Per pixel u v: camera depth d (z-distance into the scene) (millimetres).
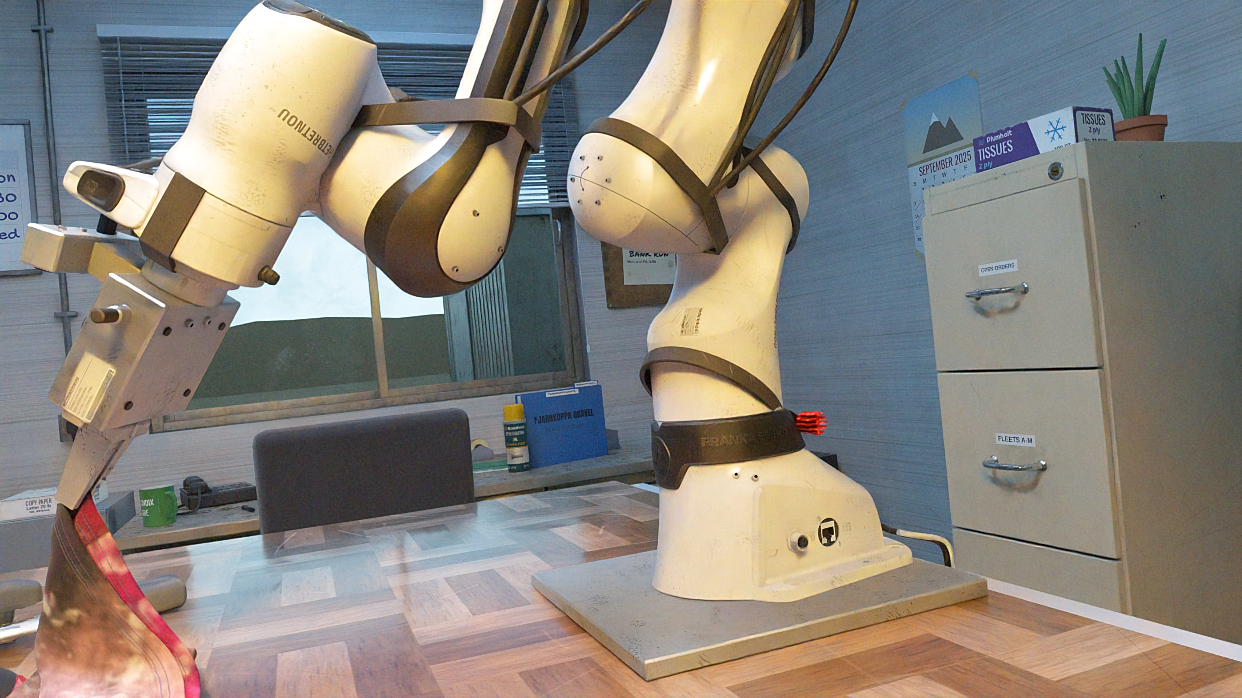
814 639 608
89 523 577
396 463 1793
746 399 696
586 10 574
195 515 2297
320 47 518
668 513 721
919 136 2621
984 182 1563
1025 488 1516
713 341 693
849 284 3018
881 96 2769
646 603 692
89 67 2717
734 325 695
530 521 1176
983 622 607
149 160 584
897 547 761
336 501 1742
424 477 1820
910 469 2805
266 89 511
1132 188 1395
